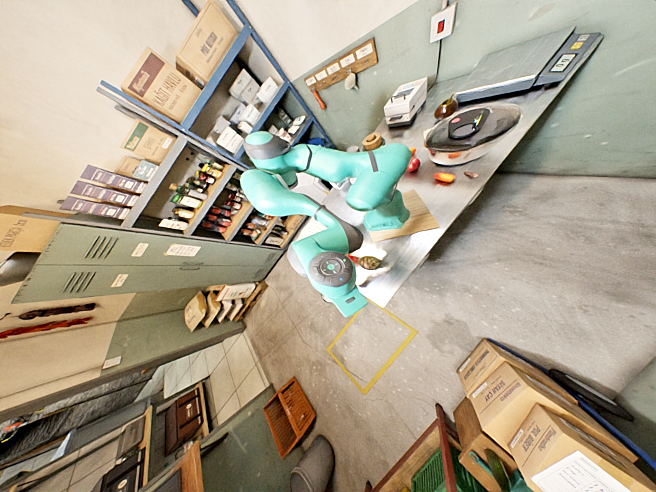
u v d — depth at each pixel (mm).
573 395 646
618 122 674
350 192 369
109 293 1140
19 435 2477
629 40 490
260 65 1160
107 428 2263
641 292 730
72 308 1286
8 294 1064
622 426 616
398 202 464
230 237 1550
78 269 969
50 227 875
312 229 928
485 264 1062
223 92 1225
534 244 971
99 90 707
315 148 383
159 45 939
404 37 695
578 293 822
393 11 634
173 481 828
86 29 785
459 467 708
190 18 959
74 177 990
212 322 2050
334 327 1488
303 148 392
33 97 788
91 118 921
